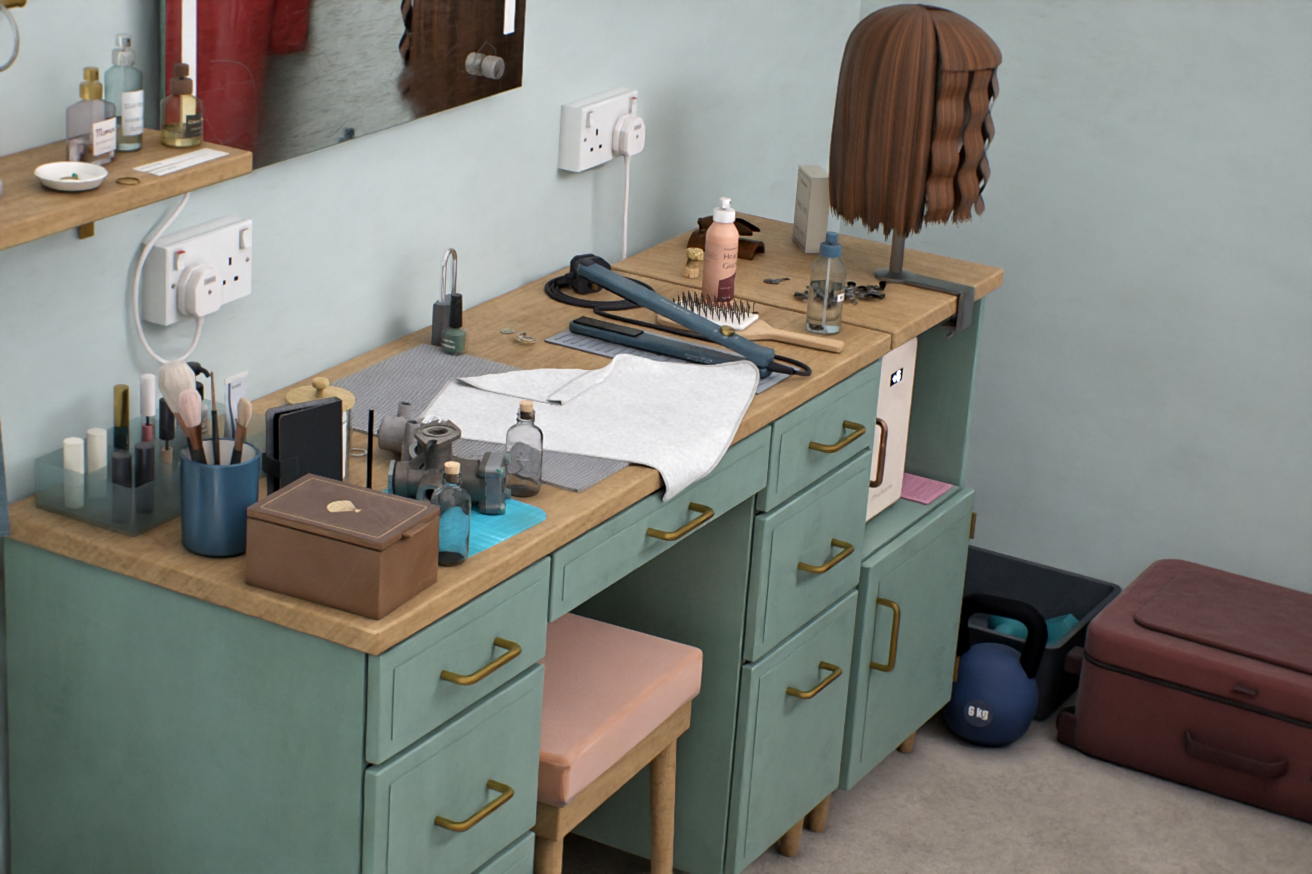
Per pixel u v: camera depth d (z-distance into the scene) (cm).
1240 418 414.1
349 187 312.2
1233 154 402.9
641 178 375.3
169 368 256.5
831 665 345.0
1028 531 438.1
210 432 291.9
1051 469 432.9
